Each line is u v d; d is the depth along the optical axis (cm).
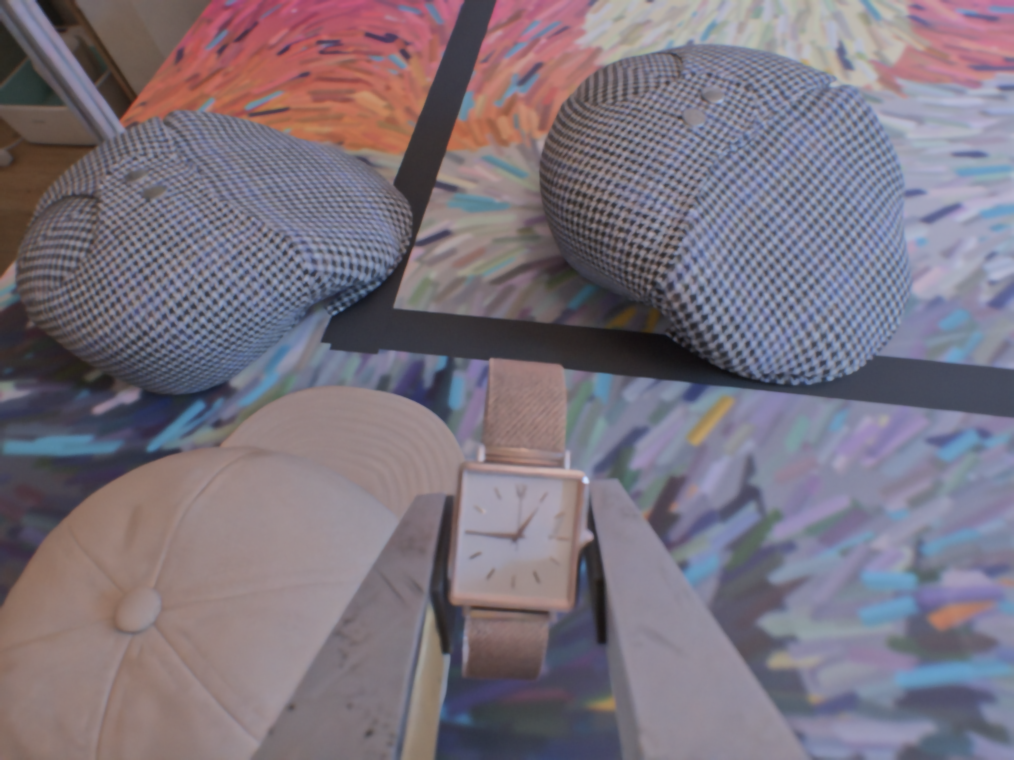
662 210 35.5
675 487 36.7
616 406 39.8
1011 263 42.4
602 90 40.3
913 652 31.1
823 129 39.1
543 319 43.8
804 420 38.0
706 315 35.6
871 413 37.8
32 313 38.4
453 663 32.9
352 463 38.9
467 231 48.9
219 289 36.9
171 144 42.7
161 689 22.4
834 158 38.9
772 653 31.7
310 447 39.7
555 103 55.9
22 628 24.0
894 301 39.0
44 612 24.1
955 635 31.3
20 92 191.2
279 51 64.8
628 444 38.3
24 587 25.3
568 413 39.8
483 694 32.0
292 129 57.7
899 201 40.5
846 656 31.3
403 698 9.5
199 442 41.4
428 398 41.4
